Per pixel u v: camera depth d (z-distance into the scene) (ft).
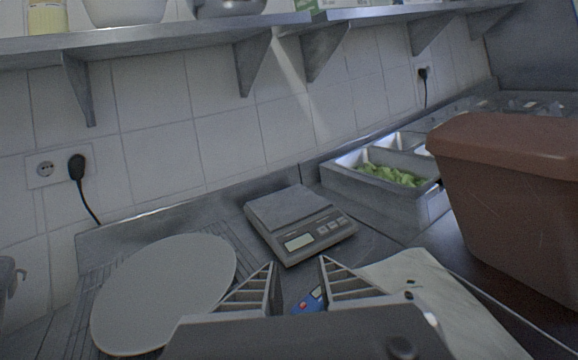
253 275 0.375
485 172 1.282
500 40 4.849
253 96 2.796
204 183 2.445
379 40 3.720
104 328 1.273
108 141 2.168
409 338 0.178
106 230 1.919
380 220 1.918
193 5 2.115
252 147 2.703
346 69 3.376
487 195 1.294
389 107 3.613
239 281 1.561
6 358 1.496
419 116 3.645
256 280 0.358
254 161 2.687
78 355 1.273
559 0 4.072
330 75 3.254
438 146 1.465
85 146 2.068
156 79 2.425
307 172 2.748
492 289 1.249
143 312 1.322
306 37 3.060
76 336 1.303
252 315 0.264
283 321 0.218
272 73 2.929
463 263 1.404
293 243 1.717
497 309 1.165
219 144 2.569
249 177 2.637
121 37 1.555
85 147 2.067
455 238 1.583
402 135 3.127
